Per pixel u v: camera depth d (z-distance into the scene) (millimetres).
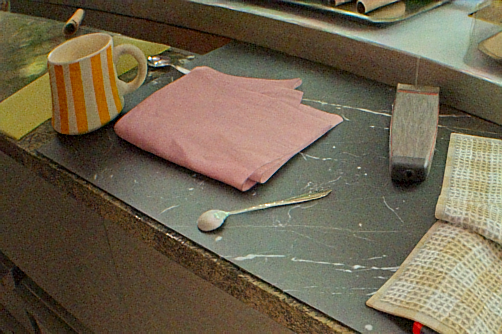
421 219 564
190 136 588
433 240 524
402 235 546
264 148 592
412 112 630
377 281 505
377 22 738
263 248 517
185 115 626
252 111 638
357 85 733
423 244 525
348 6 803
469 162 632
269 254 513
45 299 989
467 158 636
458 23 793
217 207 549
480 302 488
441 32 762
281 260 510
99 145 608
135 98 683
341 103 697
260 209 552
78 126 603
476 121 698
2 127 632
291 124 635
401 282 498
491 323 481
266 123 626
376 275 509
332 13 760
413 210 572
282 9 786
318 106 689
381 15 785
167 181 570
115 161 588
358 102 702
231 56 773
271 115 637
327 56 763
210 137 588
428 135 609
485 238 534
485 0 882
